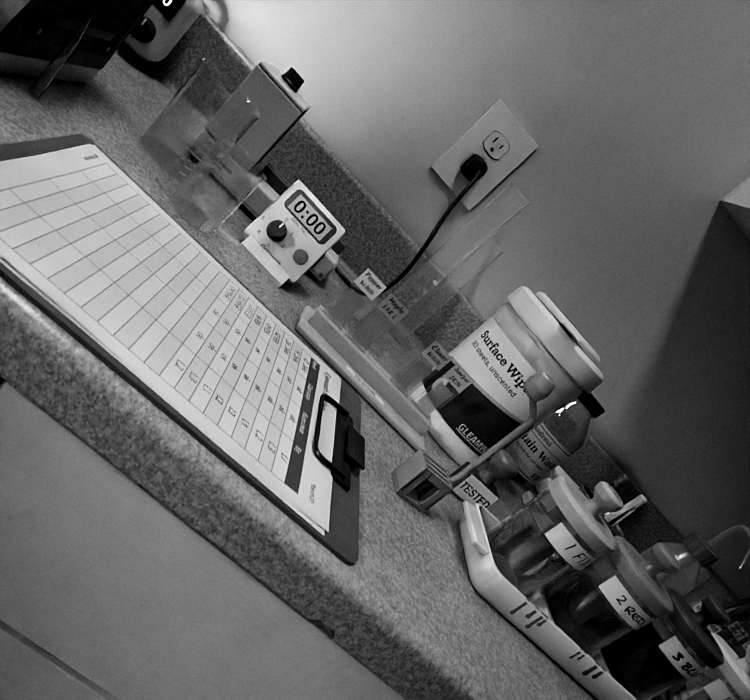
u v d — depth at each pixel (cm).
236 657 41.0
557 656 50.7
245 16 80.3
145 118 64.4
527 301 64.8
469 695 38.6
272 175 70.9
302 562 34.7
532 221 89.6
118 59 71.5
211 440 33.7
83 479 35.9
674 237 90.0
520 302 65.4
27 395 31.1
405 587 40.2
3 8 40.6
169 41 74.6
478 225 90.0
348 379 57.7
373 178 87.8
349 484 42.4
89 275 34.9
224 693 42.4
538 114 84.1
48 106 47.3
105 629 40.3
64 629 40.4
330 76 82.8
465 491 60.0
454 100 83.6
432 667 37.7
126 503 36.4
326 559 35.4
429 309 92.8
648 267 91.8
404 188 88.2
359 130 85.3
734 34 79.9
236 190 68.1
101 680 42.1
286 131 69.9
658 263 91.6
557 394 65.1
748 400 99.8
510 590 47.9
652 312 94.5
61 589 39.1
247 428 37.4
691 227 89.4
